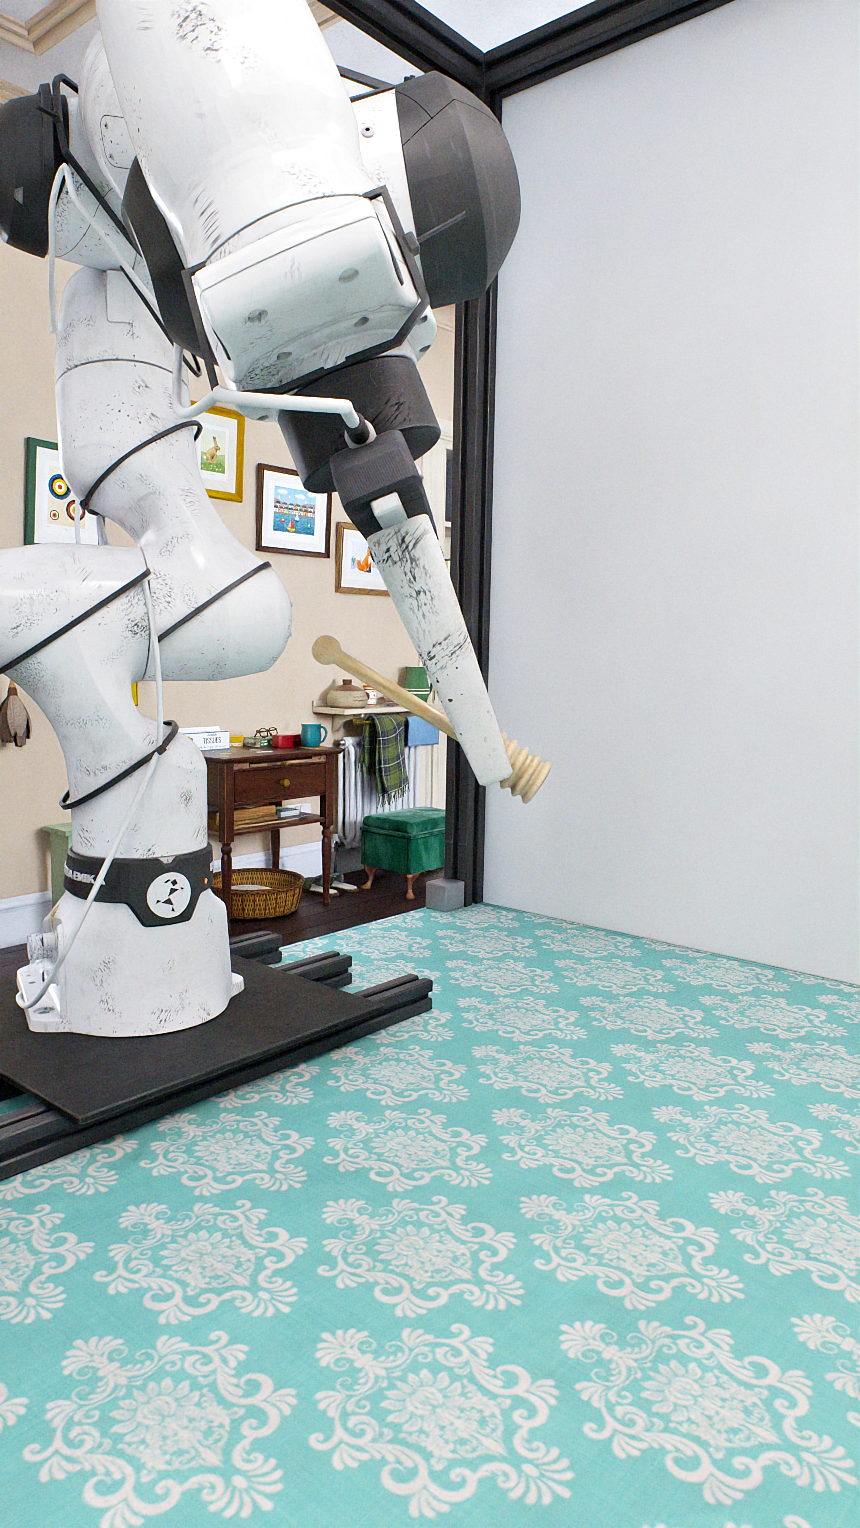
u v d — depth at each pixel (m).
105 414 0.796
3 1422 0.449
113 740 0.783
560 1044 0.891
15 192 0.732
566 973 1.088
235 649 0.822
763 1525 0.402
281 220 0.365
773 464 1.084
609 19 1.129
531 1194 0.644
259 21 0.366
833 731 1.063
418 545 0.372
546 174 1.242
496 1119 0.746
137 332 0.813
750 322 1.089
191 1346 0.499
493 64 1.242
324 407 0.330
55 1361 0.487
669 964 1.125
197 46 0.363
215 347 0.387
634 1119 0.750
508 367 1.299
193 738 3.924
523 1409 0.461
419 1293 0.543
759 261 1.078
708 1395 0.472
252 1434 0.444
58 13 2.723
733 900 1.150
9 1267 0.560
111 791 0.791
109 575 0.772
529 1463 0.431
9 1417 0.452
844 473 1.037
